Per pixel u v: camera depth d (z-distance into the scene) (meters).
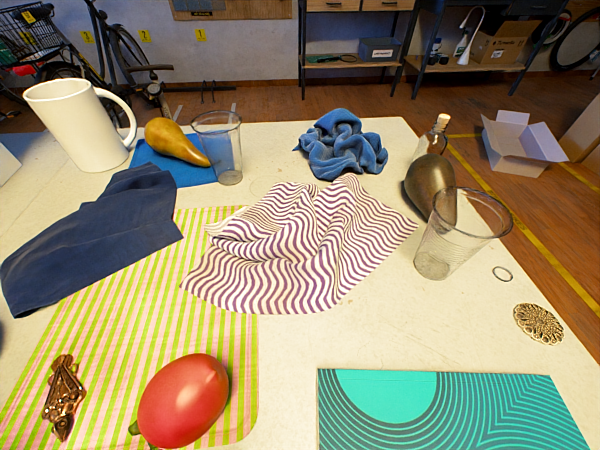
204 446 0.199
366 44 2.690
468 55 2.642
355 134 0.430
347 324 0.266
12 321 0.267
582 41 2.991
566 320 1.170
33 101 0.346
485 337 0.258
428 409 0.206
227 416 0.211
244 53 2.753
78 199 0.392
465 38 2.717
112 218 0.347
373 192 0.406
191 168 0.444
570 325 1.154
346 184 0.358
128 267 0.306
